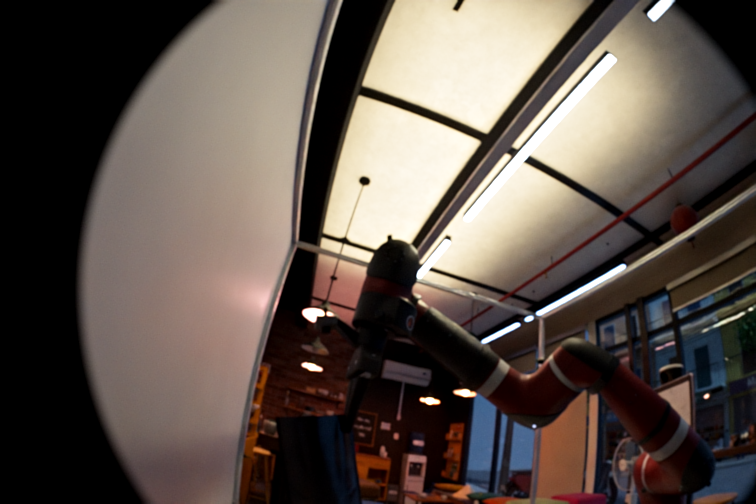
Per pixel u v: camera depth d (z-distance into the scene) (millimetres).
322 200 2409
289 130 644
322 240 3356
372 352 488
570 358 592
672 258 2502
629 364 2655
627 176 2091
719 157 1641
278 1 265
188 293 381
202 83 224
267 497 2314
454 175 2388
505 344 4915
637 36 1134
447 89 1727
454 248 3257
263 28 279
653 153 1837
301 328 5414
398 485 4862
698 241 2235
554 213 2613
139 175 186
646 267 2797
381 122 1991
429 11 1258
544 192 2417
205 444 527
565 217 2633
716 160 1676
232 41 231
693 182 1940
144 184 199
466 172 2309
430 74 1638
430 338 676
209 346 520
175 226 294
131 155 161
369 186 2576
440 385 6102
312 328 5503
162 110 179
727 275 1866
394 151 2223
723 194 1926
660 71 1276
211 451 572
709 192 1966
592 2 1032
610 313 3130
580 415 3040
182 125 227
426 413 5776
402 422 5531
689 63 1139
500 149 792
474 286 3908
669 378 750
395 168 2377
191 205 321
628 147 1858
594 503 2075
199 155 294
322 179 2196
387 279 547
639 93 1465
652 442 500
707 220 834
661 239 2633
